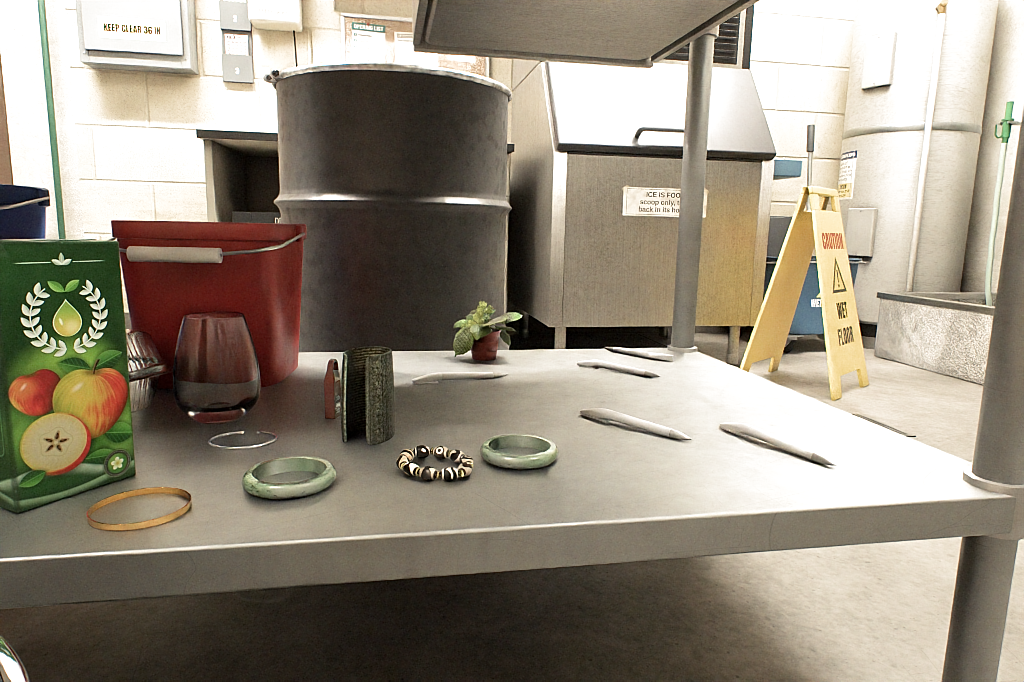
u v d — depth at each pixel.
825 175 3.140
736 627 0.804
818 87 3.060
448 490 0.546
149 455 0.611
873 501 0.543
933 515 0.550
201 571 0.445
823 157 3.123
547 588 0.882
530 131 2.427
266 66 2.620
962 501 0.553
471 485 0.557
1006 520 0.565
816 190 1.955
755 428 0.694
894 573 0.941
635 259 2.203
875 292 2.784
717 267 2.262
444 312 1.239
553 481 0.570
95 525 0.464
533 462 0.593
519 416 0.765
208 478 0.560
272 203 2.652
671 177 2.179
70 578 0.430
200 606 0.823
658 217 2.193
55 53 2.481
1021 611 0.853
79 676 0.692
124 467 0.553
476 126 1.227
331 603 0.836
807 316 2.634
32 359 0.482
